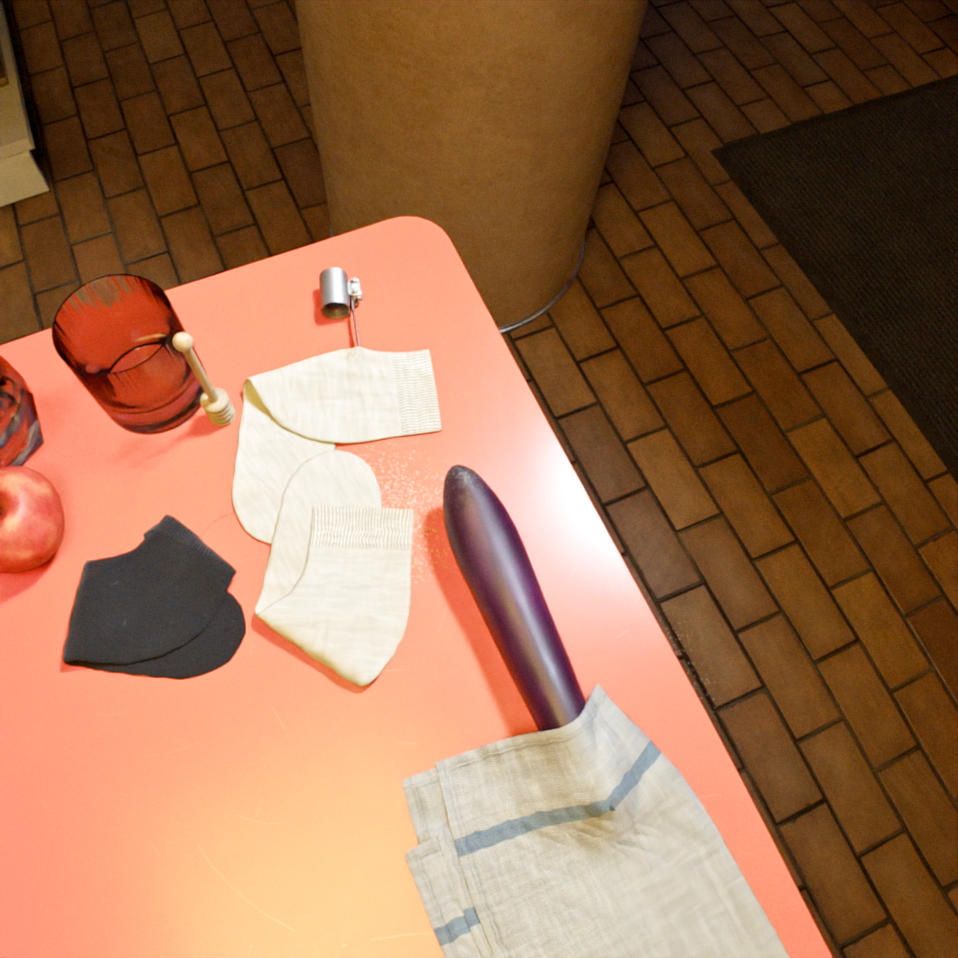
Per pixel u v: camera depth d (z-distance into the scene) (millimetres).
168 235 1762
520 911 456
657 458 1537
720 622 1403
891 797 1278
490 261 1427
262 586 542
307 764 495
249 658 522
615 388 1602
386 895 464
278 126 1901
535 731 503
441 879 466
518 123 1147
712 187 1826
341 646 512
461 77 1066
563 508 567
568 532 559
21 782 488
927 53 2040
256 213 1789
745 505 1496
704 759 497
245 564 549
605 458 1536
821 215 1788
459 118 1130
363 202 1378
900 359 1628
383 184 1299
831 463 1533
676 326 1665
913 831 1255
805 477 1521
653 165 1853
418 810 482
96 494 570
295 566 545
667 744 500
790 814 1270
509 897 460
